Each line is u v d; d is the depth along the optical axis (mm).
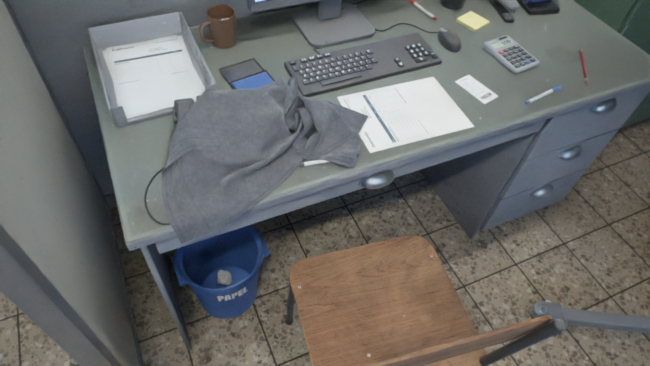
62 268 937
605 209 1999
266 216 1083
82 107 1481
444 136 1155
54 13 1236
